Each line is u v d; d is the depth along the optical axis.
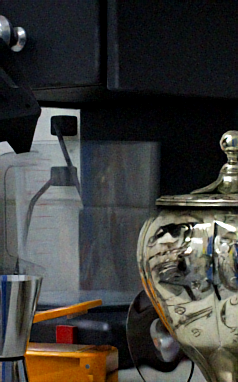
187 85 0.913
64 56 0.875
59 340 0.866
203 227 0.577
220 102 0.988
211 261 0.573
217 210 0.582
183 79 0.909
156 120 1.036
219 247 0.571
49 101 1.060
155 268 0.591
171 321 0.600
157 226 0.596
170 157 1.025
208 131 0.997
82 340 0.860
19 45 0.902
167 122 1.027
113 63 0.850
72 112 1.345
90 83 0.860
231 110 0.980
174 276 0.582
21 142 0.584
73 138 1.345
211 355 0.597
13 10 0.911
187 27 0.912
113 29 0.849
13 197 1.487
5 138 0.575
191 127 1.009
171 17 0.896
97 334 0.850
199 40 0.924
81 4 0.862
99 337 0.849
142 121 1.047
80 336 0.862
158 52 0.884
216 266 0.572
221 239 0.572
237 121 0.978
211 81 0.937
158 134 1.034
